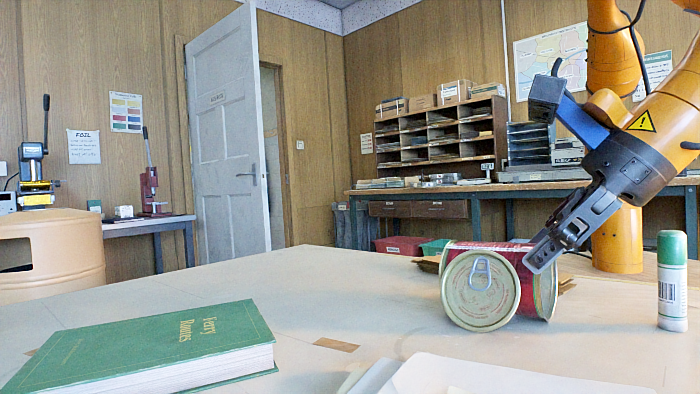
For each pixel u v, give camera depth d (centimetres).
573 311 42.3
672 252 34.5
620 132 35.3
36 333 45.0
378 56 363.2
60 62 216.3
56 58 214.8
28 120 204.9
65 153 217.8
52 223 128.3
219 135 244.2
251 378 32.0
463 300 41.2
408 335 39.1
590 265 85.9
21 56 202.2
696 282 67.5
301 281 64.1
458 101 278.7
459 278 42.4
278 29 334.7
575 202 36.7
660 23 211.2
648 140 33.2
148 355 30.9
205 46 249.9
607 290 48.5
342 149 391.7
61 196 216.0
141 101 249.4
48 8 211.7
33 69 206.6
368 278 63.4
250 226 227.7
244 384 31.1
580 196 37.0
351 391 26.8
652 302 42.9
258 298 55.6
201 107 258.9
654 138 32.9
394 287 57.1
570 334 36.4
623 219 76.7
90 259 140.1
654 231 220.9
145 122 251.6
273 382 31.2
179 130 268.6
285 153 339.8
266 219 217.2
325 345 37.9
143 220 188.4
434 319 43.1
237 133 230.9
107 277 232.7
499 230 290.4
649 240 199.7
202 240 271.1
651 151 33.0
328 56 379.7
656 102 33.7
